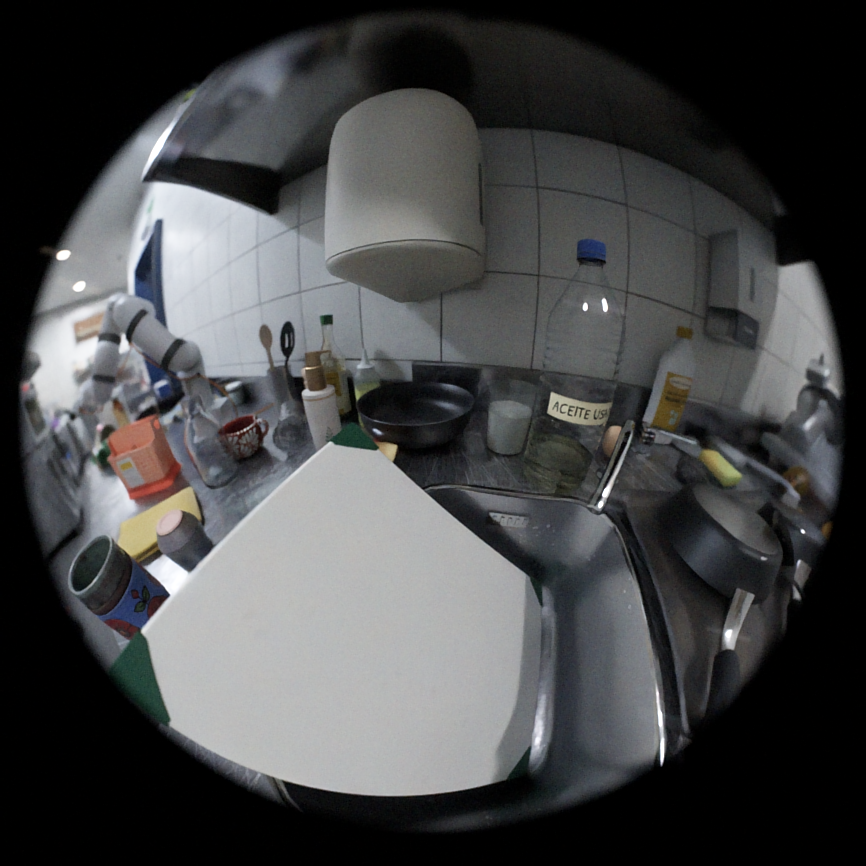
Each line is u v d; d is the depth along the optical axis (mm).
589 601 198
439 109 117
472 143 164
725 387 295
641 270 291
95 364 161
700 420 343
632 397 393
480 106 168
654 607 106
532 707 126
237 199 288
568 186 261
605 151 184
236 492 308
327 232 225
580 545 256
